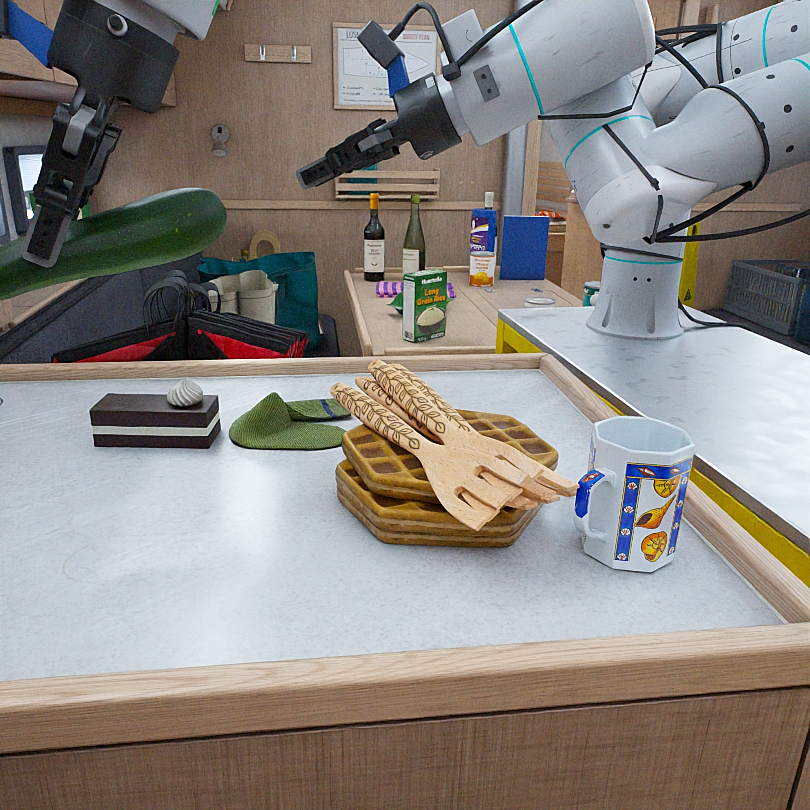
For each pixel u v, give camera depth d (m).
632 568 0.539
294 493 0.651
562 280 3.879
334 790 0.433
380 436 0.637
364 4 2.798
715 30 0.904
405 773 0.436
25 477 0.672
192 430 0.731
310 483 0.670
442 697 0.414
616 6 0.646
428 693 0.412
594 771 0.455
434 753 0.433
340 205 3.048
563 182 5.077
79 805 0.412
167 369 0.939
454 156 3.045
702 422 0.816
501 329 1.321
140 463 0.704
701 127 0.703
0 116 2.177
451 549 0.567
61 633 0.465
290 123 2.917
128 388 0.907
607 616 0.491
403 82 0.726
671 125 0.718
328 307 3.208
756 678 0.440
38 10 1.383
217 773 0.417
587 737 0.444
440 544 0.568
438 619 0.485
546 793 0.457
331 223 3.079
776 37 0.846
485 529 0.550
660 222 0.753
